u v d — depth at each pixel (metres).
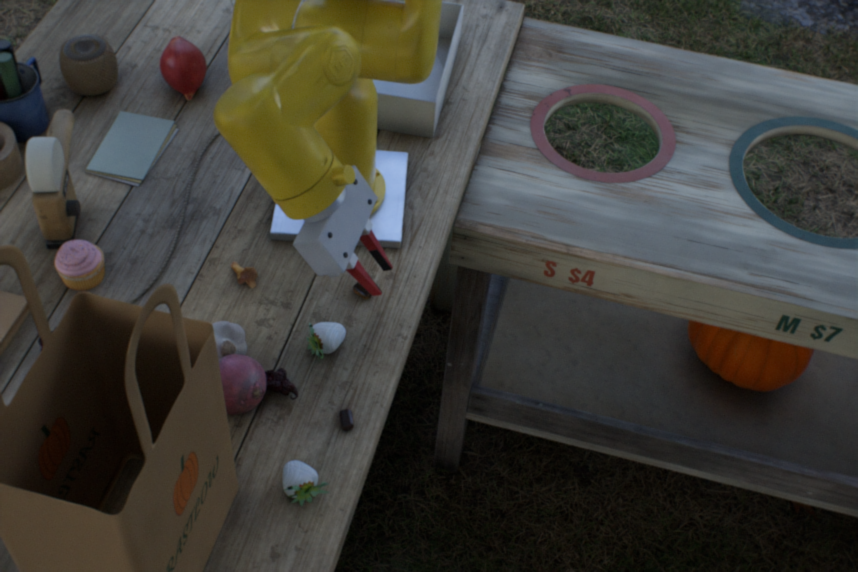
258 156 0.990
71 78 1.594
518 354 2.003
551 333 2.039
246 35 1.061
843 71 2.994
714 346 1.904
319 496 1.219
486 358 1.993
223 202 1.503
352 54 1.010
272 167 0.998
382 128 1.616
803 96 1.793
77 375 1.047
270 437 1.265
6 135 1.494
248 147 0.983
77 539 0.920
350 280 1.426
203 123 1.605
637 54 1.839
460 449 2.050
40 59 1.676
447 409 1.956
